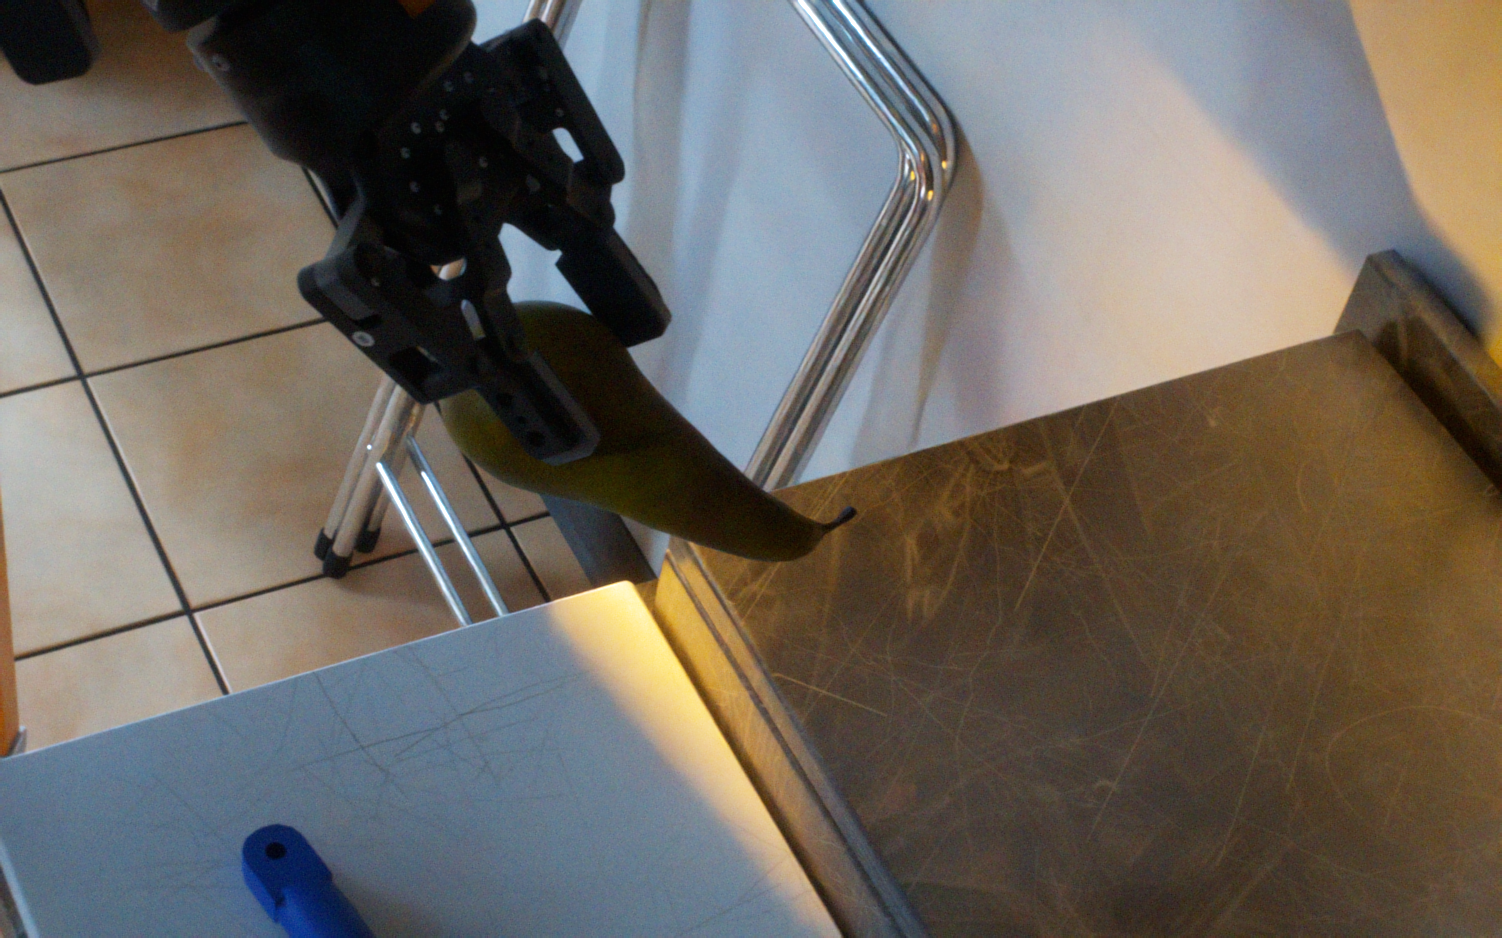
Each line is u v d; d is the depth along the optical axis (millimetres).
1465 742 1098
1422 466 1210
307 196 2653
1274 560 1153
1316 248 1339
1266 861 1038
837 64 1662
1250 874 1033
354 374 2494
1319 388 1235
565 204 809
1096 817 1040
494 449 817
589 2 2079
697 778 1095
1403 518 1185
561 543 2391
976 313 1662
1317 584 1147
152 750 1060
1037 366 1612
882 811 1025
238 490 2372
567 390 788
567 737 1099
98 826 1031
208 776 1056
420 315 744
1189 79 1400
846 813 1029
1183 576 1138
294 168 2679
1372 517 1182
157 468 2374
